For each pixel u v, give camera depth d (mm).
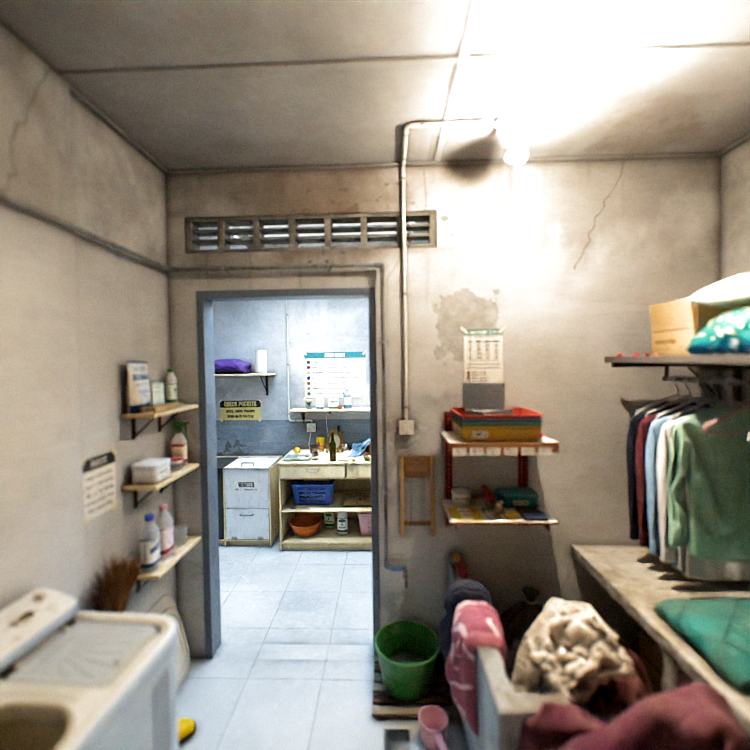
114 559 1734
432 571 2222
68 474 1479
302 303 4034
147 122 1757
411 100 1635
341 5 1194
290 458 3568
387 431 2211
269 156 2062
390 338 2197
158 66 1428
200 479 2256
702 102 1675
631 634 2191
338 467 3498
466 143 1966
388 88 1561
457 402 2193
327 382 4043
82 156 1610
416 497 2205
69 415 1488
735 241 2032
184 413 2249
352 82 1524
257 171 2197
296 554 3498
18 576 1273
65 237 1480
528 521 1853
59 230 1453
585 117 1767
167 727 1166
